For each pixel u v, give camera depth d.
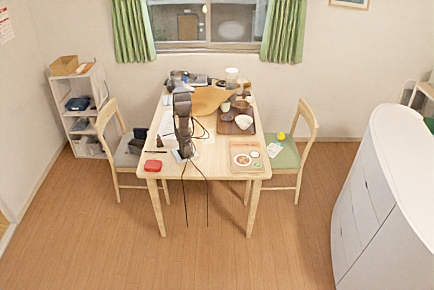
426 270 0.817
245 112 1.942
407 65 2.249
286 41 2.130
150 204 2.154
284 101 2.539
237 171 1.458
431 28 2.002
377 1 1.923
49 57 2.267
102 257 1.745
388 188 1.089
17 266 1.601
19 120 1.983
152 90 2.488
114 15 1.979
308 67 2.325
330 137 2.775
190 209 2.119
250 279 1.640
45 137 2.389
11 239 1.778
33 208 2.052
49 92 2.439
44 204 2.097
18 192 1.946
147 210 2.103
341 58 2.257
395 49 2.165
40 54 2.233
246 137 1.714
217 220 2.034
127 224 1.987
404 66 2.258
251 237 1.906
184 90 1.286
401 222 0.961
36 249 1.739
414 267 0.875
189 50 2.290
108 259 1.736
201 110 1.880
